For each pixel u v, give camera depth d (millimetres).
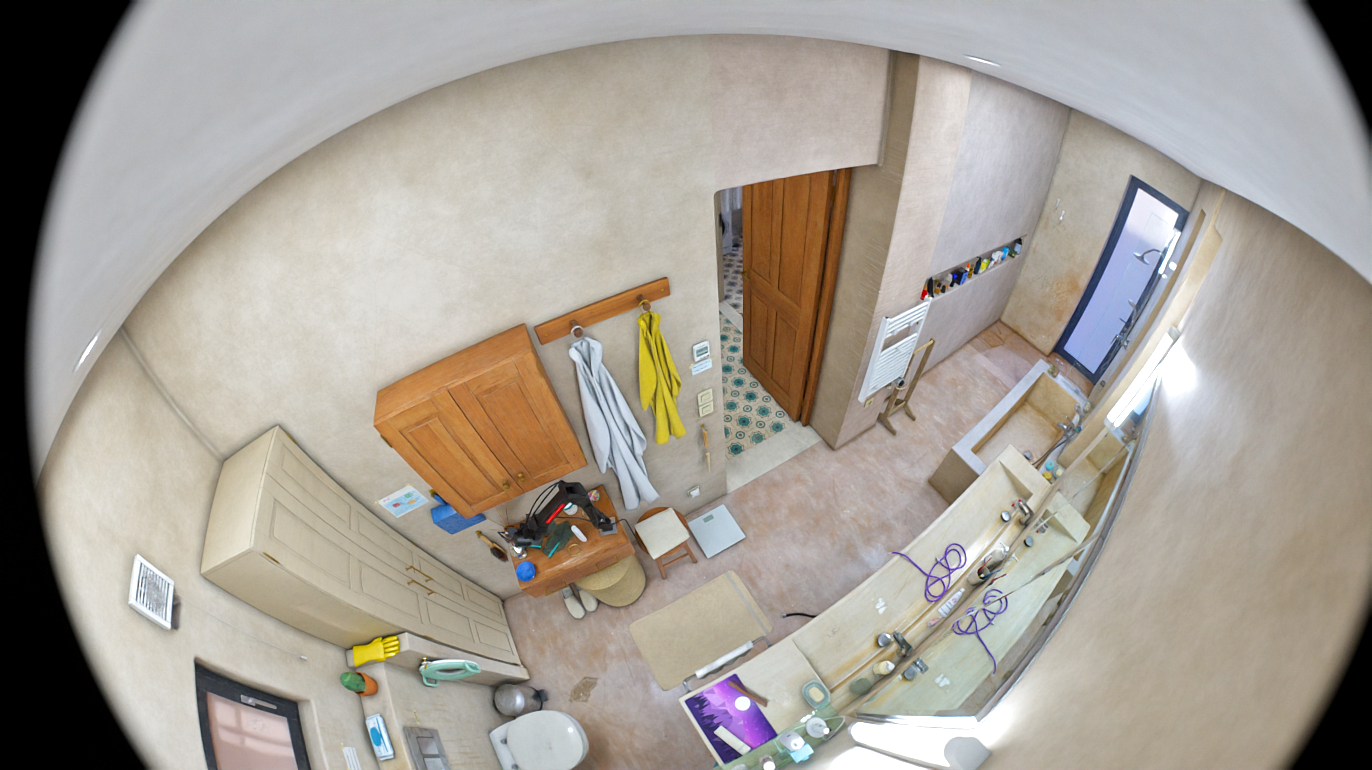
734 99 1113
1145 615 246
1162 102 135
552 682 1876
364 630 944
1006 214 2639
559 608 2238
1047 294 3406
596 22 331
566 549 1738
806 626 1439
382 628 996
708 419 2134
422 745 832
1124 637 257
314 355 828
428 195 825
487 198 931
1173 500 366
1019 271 3634
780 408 3392
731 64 1024
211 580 405
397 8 77
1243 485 178
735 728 1147
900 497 2729
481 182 893
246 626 475
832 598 2258
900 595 1532
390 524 1362
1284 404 133
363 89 215
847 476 2894
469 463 1242
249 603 539
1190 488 326
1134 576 344
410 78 303
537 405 1264
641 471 1950
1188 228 1475
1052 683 327
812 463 2995
